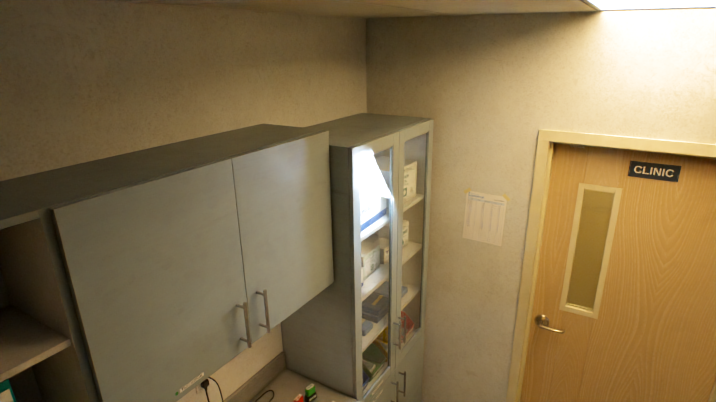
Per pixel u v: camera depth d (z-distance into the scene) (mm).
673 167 1989
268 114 1922
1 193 1028
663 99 1868
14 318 1112
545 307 2492
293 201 1621
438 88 2354
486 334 2636
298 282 1728
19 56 1117
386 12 1978
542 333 2546
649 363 2290
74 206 967
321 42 2151
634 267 2196
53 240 959
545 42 2034
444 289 2695
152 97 1449
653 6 1705
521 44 2088
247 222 1435
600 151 2125
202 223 1279
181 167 1231
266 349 2174
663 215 2067
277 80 1935
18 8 1098
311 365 2206
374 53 2483
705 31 1733
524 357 2592
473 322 2658
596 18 1906
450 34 2242
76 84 1244
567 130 2094
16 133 1139
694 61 1778
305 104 2125
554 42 2015
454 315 2712
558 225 2327
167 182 1158
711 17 1711
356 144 1773
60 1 1175
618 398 2427
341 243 1878
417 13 2066
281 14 1890
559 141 2115
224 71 1682
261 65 1840
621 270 2231
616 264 2235
